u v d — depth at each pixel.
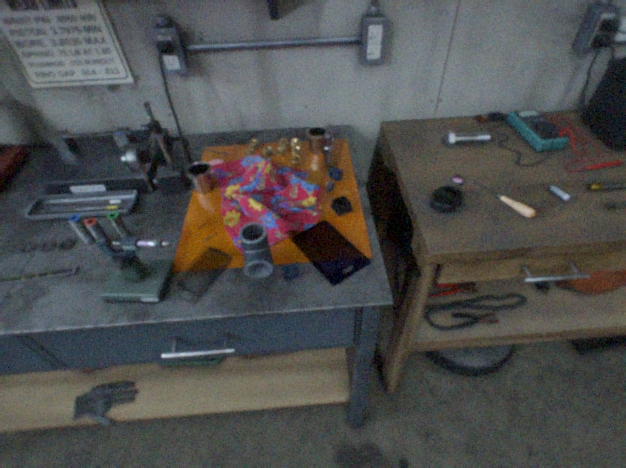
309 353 1.316
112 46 0.920
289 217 0.829
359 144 1.192
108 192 0.890
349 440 1.312
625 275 1.092
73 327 0.653
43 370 0.844
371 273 0.722
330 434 1.327
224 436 1.330
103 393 1.231
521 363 1.495
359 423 1.299
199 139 1.083
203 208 0.866
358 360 0.915
